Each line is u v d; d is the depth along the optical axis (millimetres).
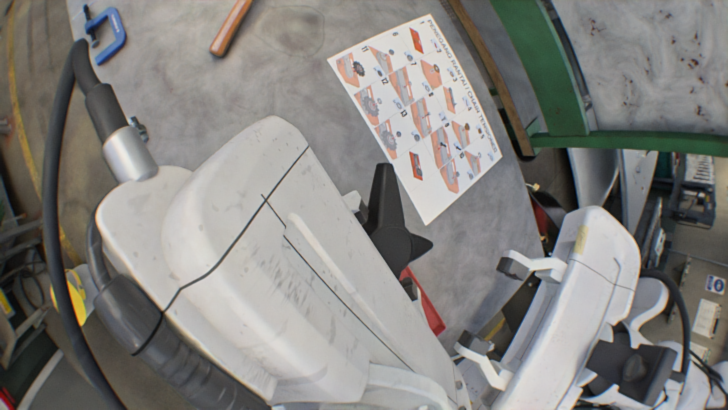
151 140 346
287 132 91
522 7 395
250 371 51
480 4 524
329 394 56
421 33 479
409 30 470
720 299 678
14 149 599
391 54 464
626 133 359
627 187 1348
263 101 403
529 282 1064
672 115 242
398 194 159
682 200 1824
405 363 97
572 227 164
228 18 330
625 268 136
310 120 433
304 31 407
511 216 622
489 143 567
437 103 509
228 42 349
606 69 338
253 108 400
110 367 966
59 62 686
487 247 604
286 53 404
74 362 841
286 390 58
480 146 559
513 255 158
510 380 137
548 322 139
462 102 530
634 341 113
